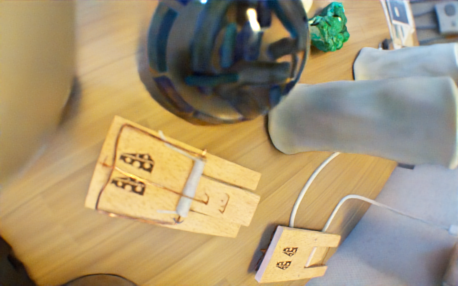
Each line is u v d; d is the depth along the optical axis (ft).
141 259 0.359
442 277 0.438
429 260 0.523
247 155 0.462
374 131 0.282
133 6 0.297
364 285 0.588
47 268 0.257
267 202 0.513
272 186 0.514
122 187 0.311
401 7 0.944
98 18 0.270
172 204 0.361
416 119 0.226
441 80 0.204
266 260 0.473
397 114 0.250
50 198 0.264
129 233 0.343
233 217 0.407
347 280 0.640
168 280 0.394
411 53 0.485
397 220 0.763
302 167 0.566
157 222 0.333
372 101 0.286
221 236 0.453
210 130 0.408
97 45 0.279
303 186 0.580
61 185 0.274
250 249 0.505
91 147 0.297
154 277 0.376
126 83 0.315
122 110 0.318
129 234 0.343
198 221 0.393
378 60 0.583
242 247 0.490
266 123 0.479
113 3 0.278
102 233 0.316
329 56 0.582
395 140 0.259
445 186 0.754
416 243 0.616
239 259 0.491
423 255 0.556
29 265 0.237
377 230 0.775
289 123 0.435
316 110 0.379
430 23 3.834
